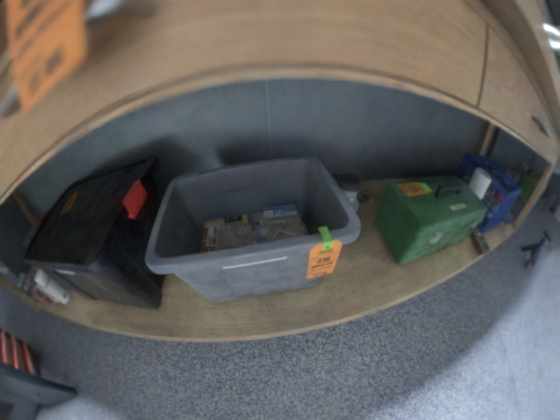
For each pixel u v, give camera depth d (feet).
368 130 2.511
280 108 2.156
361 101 2.187
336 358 1.798
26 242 1.307
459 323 1.748
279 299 1.746
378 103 2.215
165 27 0.177
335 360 1.781
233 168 1.655
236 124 2.205
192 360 1.755
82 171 1.936
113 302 1.569
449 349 1.530
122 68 0.200
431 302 2.106
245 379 1.645
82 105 0.206
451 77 0.285
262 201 1.903
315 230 1.767
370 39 0.245
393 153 2.846
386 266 1.925
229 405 1.388
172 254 1.273
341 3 0.189
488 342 1.322
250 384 1.603
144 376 1.456
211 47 0.232
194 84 0.274
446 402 0.979
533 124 0.343
